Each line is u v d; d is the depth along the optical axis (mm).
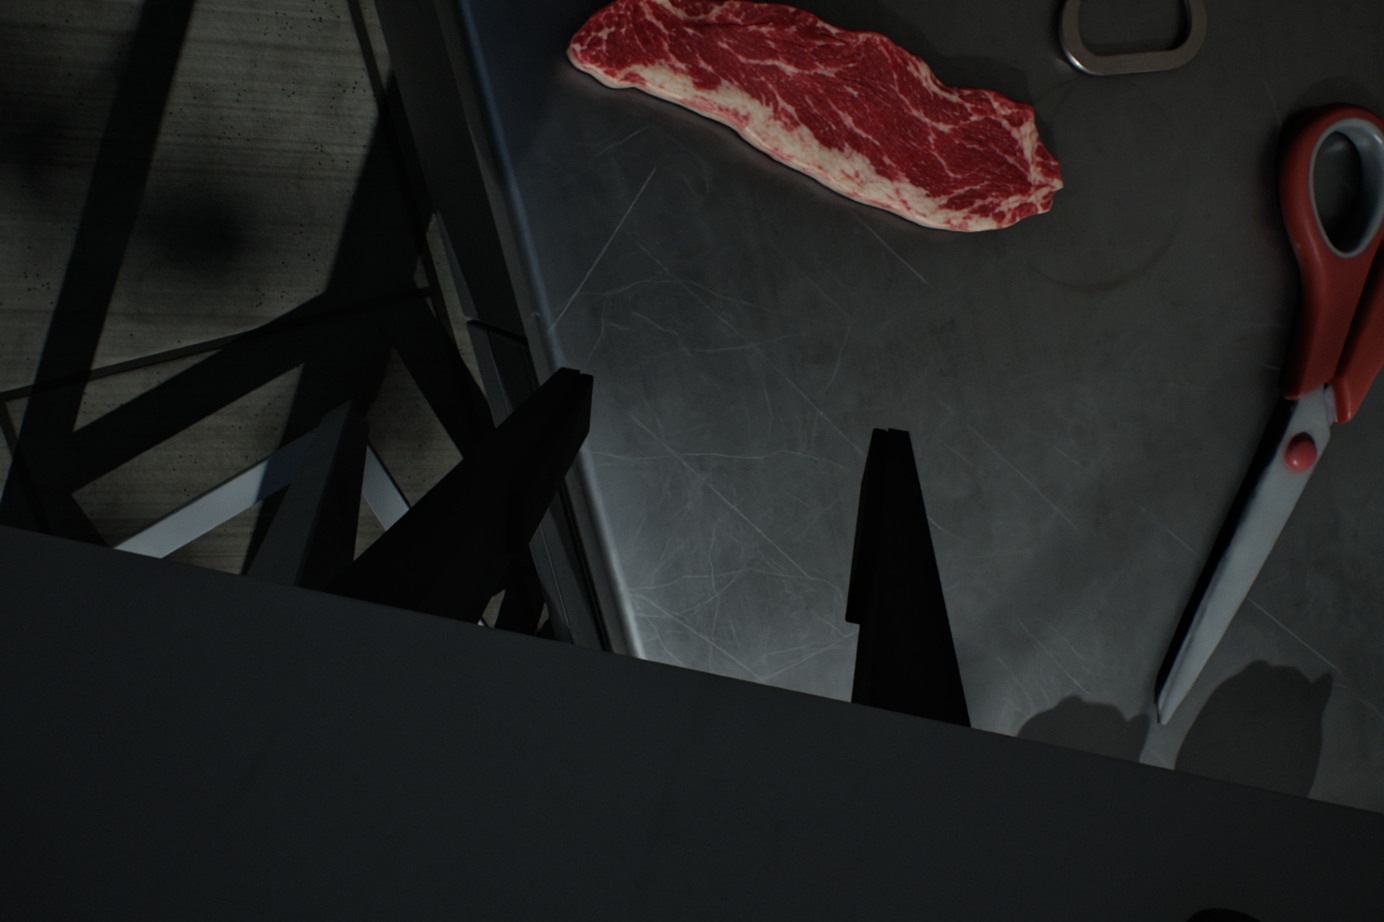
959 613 366
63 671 73
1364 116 365
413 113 933
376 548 122
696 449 339
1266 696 398
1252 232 374
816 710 77
